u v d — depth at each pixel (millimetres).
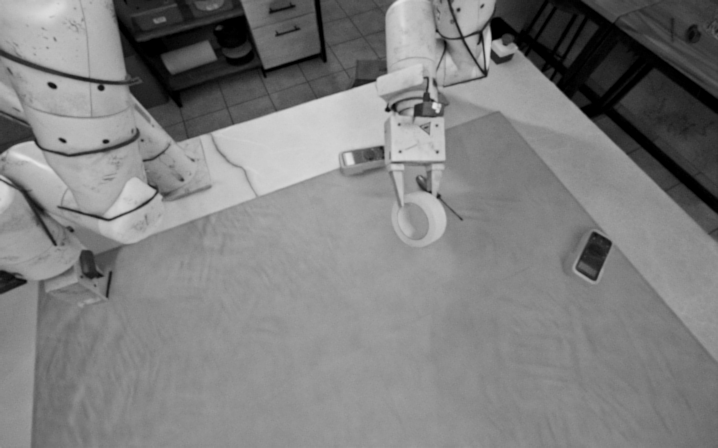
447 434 592
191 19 1625
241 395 621
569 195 838
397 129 544
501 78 1052
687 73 1017
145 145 694
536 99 1006
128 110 374
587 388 629
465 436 591
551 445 585
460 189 846
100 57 310
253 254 758
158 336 671
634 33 1106
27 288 718
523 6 1969
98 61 310
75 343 664
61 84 302
